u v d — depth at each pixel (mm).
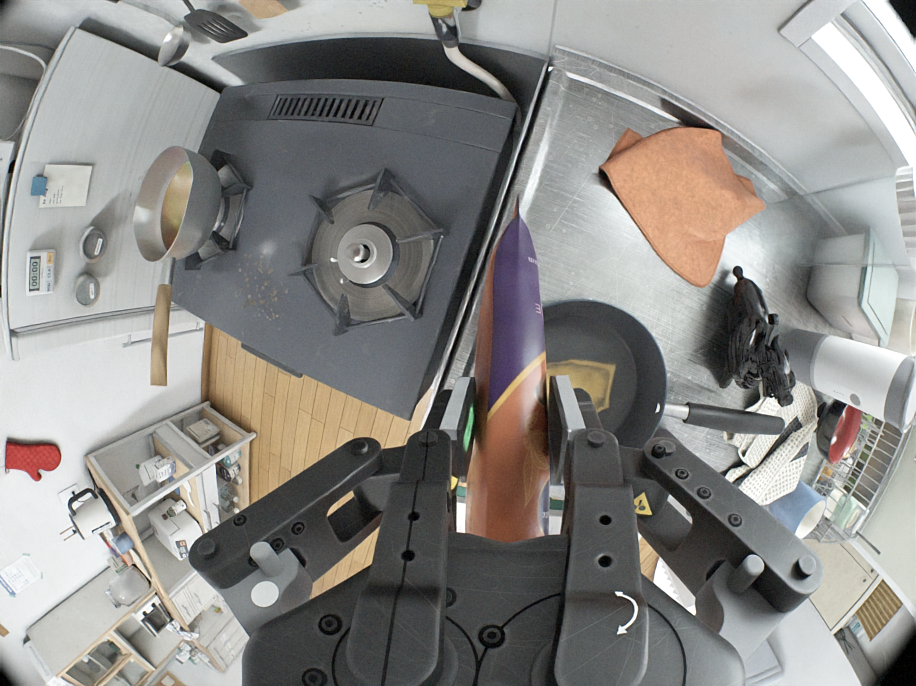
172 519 1034
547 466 98
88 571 563
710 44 128
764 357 212
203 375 1451
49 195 195
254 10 197
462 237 366
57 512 481
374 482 78
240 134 396
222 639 1236
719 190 237
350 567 1556
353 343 413
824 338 192
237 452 1414
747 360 236
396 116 353
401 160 363
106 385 818
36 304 229
